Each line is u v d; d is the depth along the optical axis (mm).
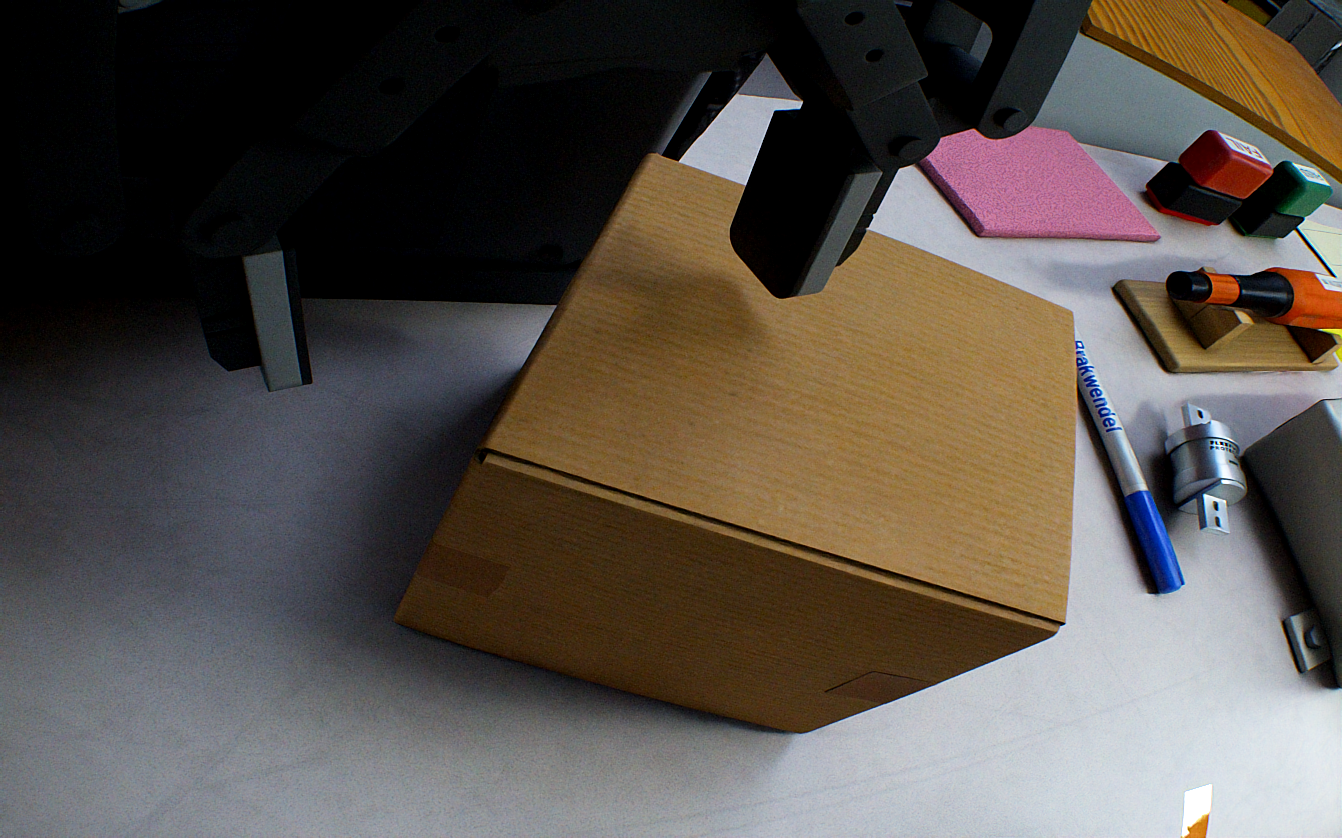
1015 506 186
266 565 240
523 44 107
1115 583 321
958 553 175
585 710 244
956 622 176
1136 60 998
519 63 110
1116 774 276
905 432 187
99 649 212
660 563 177
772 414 180
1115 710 291
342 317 290
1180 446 350
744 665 212
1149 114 1066
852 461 179
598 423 167
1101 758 278
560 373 171
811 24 112
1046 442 200
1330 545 338
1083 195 453
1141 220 459
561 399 168
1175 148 1102
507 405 165
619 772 236
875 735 263
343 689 228
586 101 235
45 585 216
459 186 258
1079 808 265
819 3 109
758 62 242
